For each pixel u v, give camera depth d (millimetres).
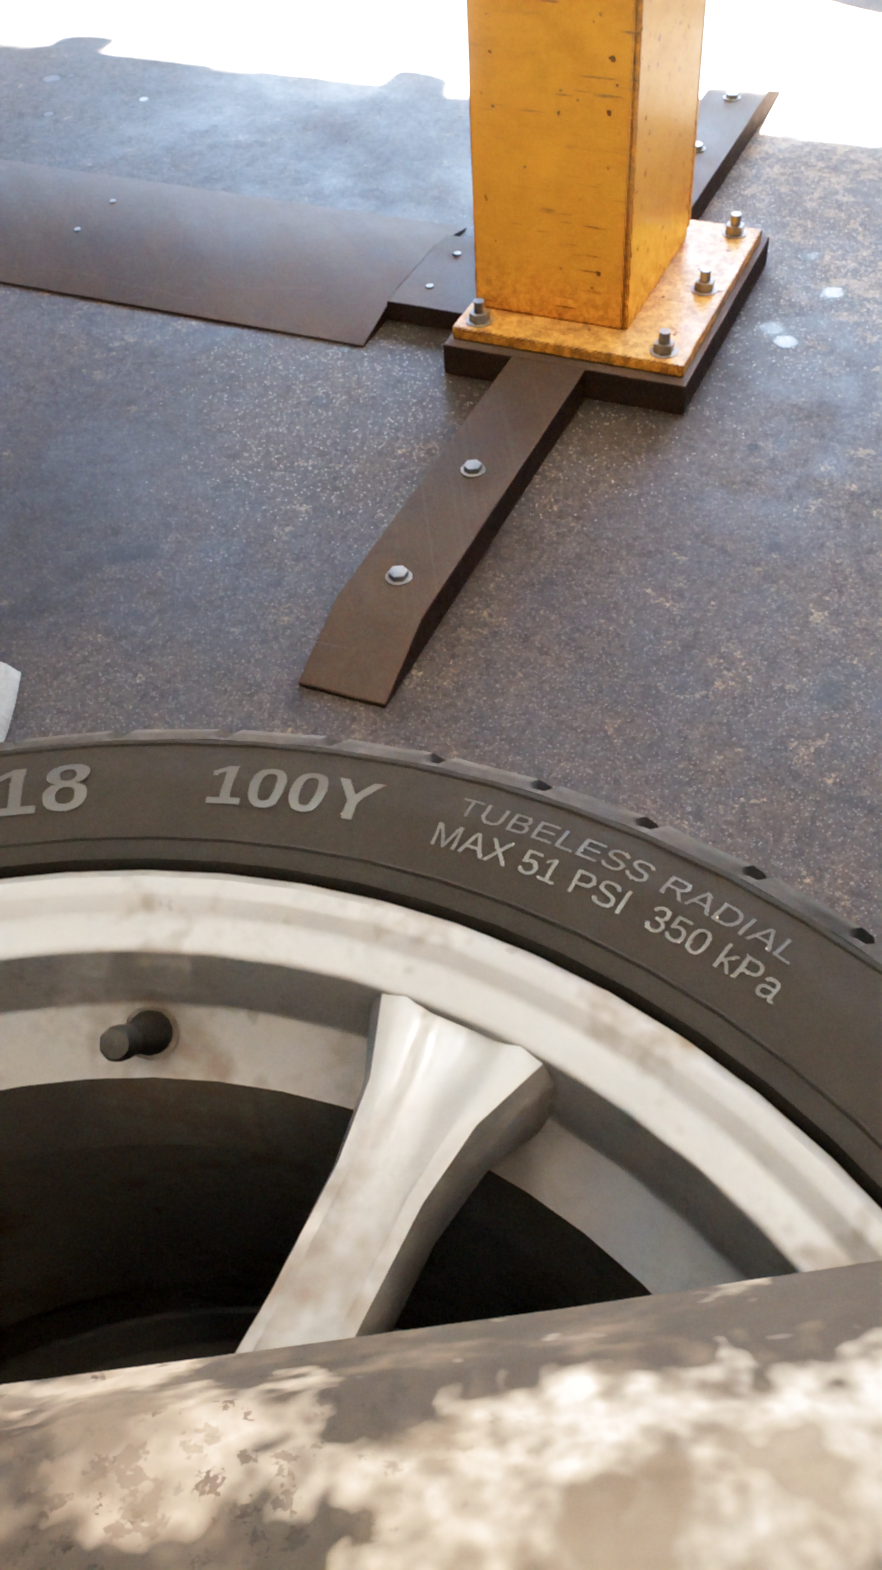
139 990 421
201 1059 425
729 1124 355
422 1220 364
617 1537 200
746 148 2727
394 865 411
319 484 2023
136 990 421
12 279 2490
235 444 2104
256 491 2018
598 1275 397
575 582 1841
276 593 1856
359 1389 237
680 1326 251
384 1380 240
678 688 1694
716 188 2590
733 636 1753
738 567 1846
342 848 416
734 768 1598
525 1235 417
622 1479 208
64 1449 231
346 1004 406
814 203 2552
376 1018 394
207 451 2095
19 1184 471
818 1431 214
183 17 3389
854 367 2167
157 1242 531
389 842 416
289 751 447
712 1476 206
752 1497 203
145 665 1770
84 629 1825
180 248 2479
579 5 1836
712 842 1525
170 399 2201
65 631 1824
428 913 404
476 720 1673
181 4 3453
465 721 1673
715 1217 356
